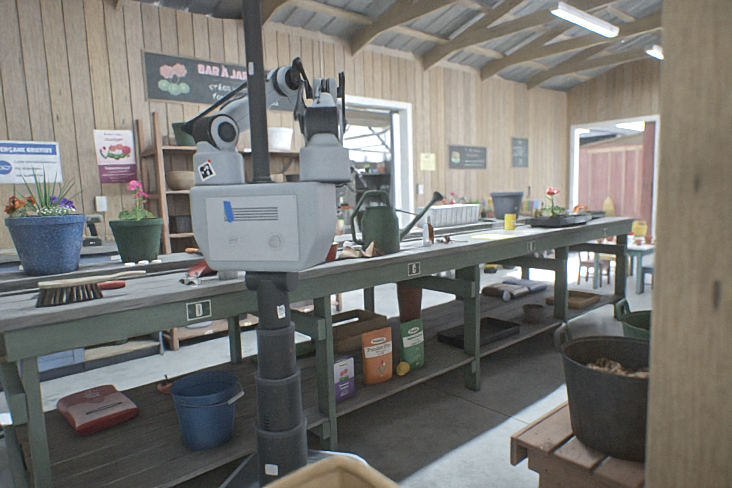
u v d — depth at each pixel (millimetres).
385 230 2346
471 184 6874
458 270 4193
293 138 4905
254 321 4209
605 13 6026
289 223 1315
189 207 4259
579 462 1231
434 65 5988
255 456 1778
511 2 5080
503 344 3006
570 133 8491
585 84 8207
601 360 1479
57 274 2057
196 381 2049
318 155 1341
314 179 1352
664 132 834
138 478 1706
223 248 1378
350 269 2097
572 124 8448
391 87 5739
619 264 4178
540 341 3701
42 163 3528
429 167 6268
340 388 2276
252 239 1350
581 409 1293
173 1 4082
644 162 7786
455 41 5676
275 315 1439
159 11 3986
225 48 4375
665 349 868
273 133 4301
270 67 4683
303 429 1505
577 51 6991
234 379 2020
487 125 7027
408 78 5914
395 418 2541
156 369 3382
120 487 1657
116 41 3793
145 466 1781
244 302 1789
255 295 1817
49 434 2050
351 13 4779
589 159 10081
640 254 5042
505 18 5519
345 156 1376
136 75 3905
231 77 4428
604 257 6029
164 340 4057
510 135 7428
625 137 9570
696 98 794
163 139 4075
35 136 3492
